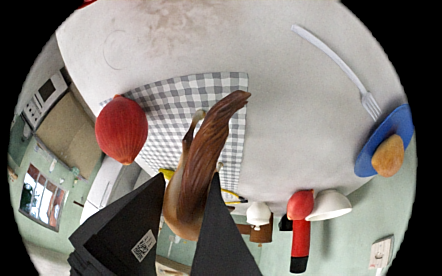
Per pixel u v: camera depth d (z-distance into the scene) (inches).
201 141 2.50
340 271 5.54
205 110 5.15
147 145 8.47
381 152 2.27
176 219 3.08
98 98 4.84
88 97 4.67
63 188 39.54
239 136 6.16
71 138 36.51
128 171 55.21
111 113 3.49
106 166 52.62
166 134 7.05
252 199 14.73
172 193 3.38
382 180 3.85
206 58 3.22
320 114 3.77
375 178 5.09
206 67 3.52
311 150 5.70
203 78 3.88
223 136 2.84
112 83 4.08
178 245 52.55
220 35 2.44
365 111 2.26
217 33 2.39
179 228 3.21
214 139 2.61
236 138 6.33
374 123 2.22
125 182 53.28
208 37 2.54
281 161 7.22
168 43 2.75
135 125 4.22
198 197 2.49
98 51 2.31
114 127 3.59
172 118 5.88
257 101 4.33
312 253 14.11
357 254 4.32
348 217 8.77
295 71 2.82
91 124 50.42
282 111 4.37
